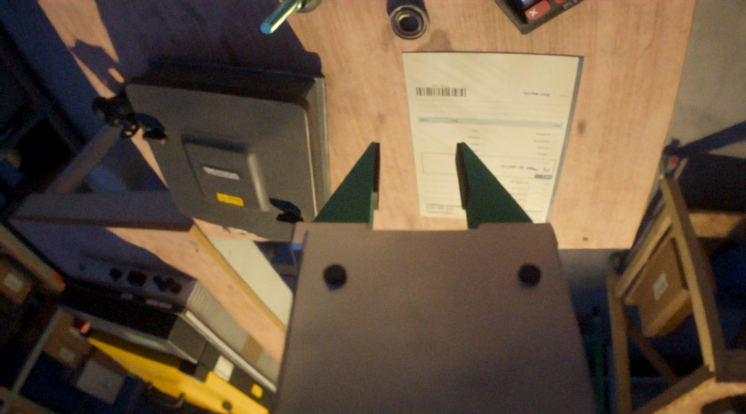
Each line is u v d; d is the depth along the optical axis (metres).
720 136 1.085
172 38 0.360
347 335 0.091
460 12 0.289
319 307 0.097
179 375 0.770
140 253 0.724
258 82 0.348
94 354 1.957
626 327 1.455
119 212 0.707
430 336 0.090
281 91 0.339
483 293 0.097
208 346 0.770
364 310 0.096
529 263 0.101
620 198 0.385
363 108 0.380
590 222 0.421
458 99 0.347
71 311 0.755
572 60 0.292
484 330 0.090
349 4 0.304
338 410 0.079
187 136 0.371
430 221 0.482
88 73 0.419
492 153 0.383
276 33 0.337
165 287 0.729
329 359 0.087
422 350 0.088
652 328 1.227
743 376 0.679
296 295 0.099
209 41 0.356
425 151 0.401
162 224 0.635
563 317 0.091
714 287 1.011
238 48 0.356
